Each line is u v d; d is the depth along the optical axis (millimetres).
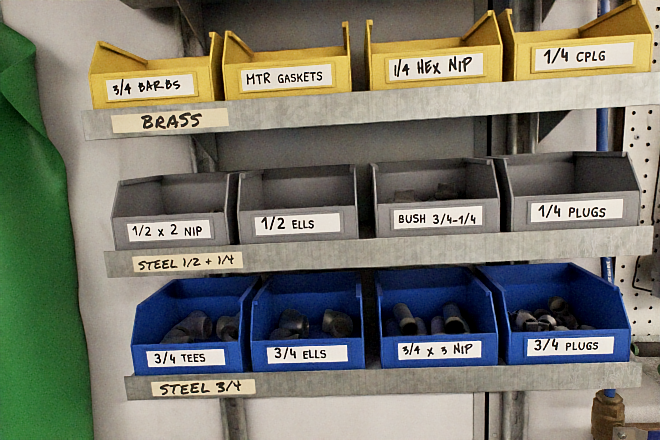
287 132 716
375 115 508
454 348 564
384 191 687
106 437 845
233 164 730
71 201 757
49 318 704
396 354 570
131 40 700
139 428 837
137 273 561
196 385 587
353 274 716
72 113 728
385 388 574
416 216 534
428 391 572
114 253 557
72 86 719
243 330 600
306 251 544
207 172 696
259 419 820
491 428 795
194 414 825
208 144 672
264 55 657
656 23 633
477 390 568
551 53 491
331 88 512
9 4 700
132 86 522
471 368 562
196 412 824
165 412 827
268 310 694
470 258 535
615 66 490
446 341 563
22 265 667
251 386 583
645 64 490
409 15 672
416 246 535
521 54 495
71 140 737
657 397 770
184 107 518
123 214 585
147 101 526
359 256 541
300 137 716
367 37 515
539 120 667
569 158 663
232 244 568
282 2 678
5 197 652
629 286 709
